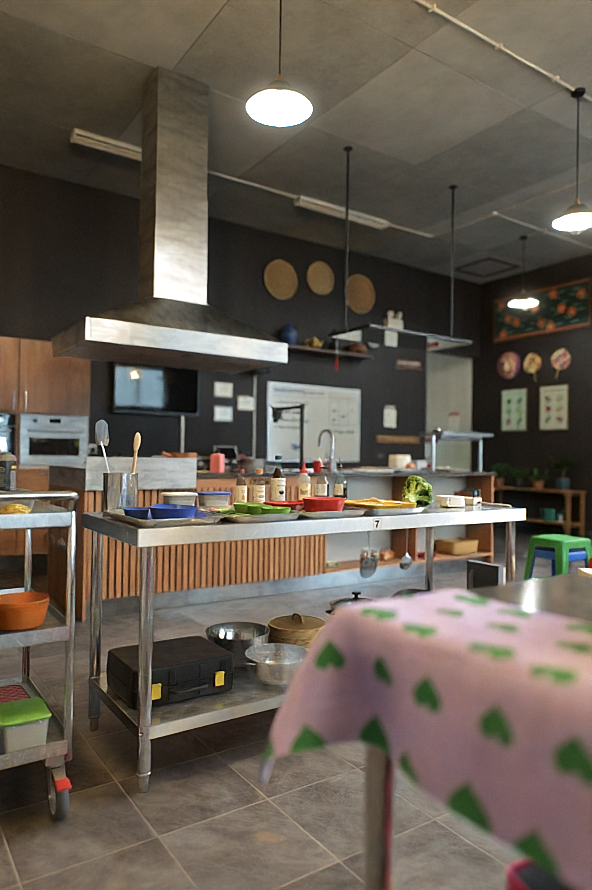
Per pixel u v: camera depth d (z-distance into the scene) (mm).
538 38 4097
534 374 9005
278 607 4273
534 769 627
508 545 2887
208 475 4286
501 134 5314
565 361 8615
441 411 10477
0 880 1510
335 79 4575
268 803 1862
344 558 5368
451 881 1530
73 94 4816
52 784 1788
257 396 7595
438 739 730
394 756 825
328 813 1814
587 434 8343
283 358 4696
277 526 2136
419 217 7174
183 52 4293
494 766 666
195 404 7046
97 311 6521
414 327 9055
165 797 1886
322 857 1614
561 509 8636
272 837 1696
